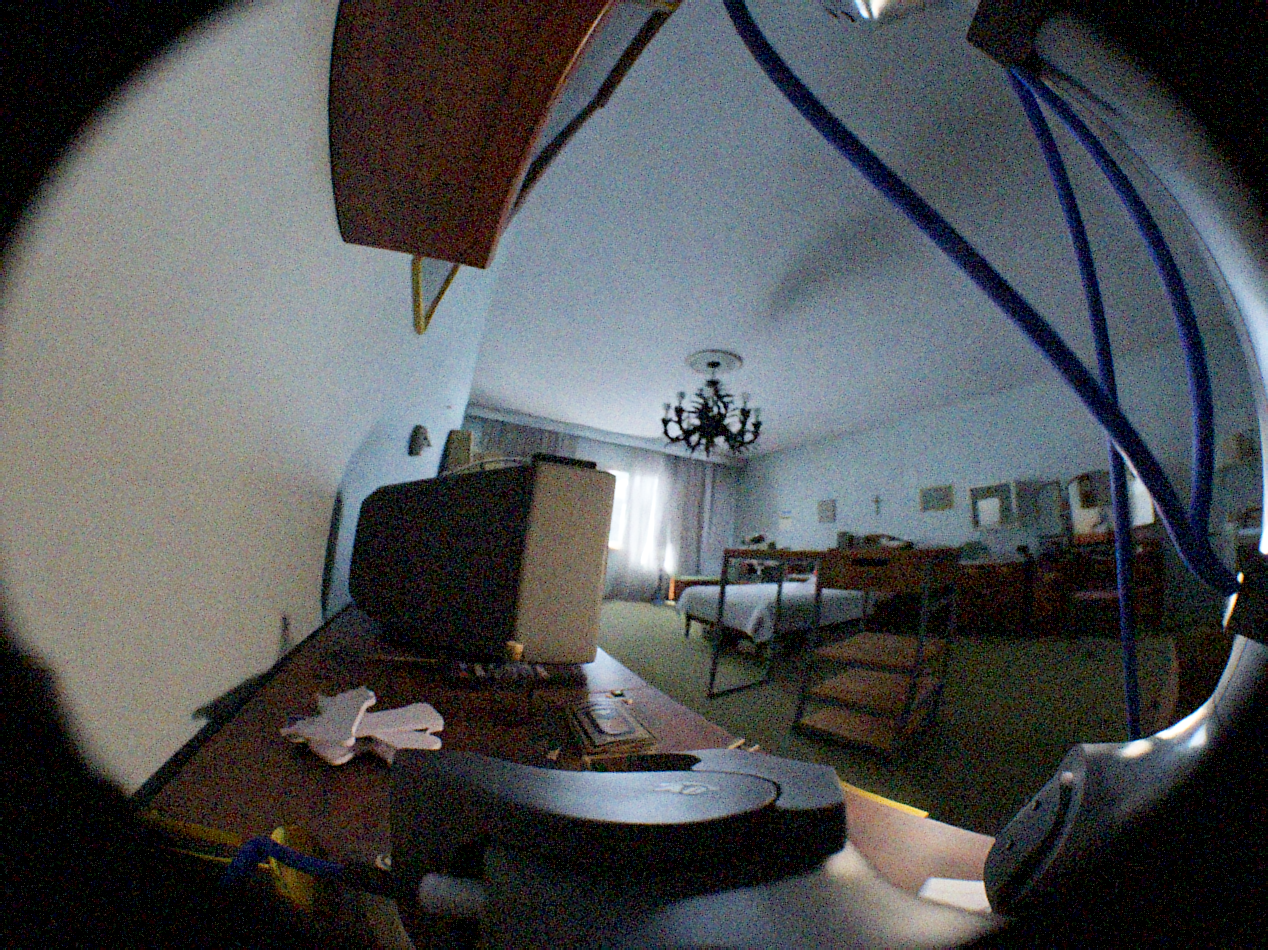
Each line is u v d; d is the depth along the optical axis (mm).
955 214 1213
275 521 272
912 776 646
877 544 3624
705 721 303
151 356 88
